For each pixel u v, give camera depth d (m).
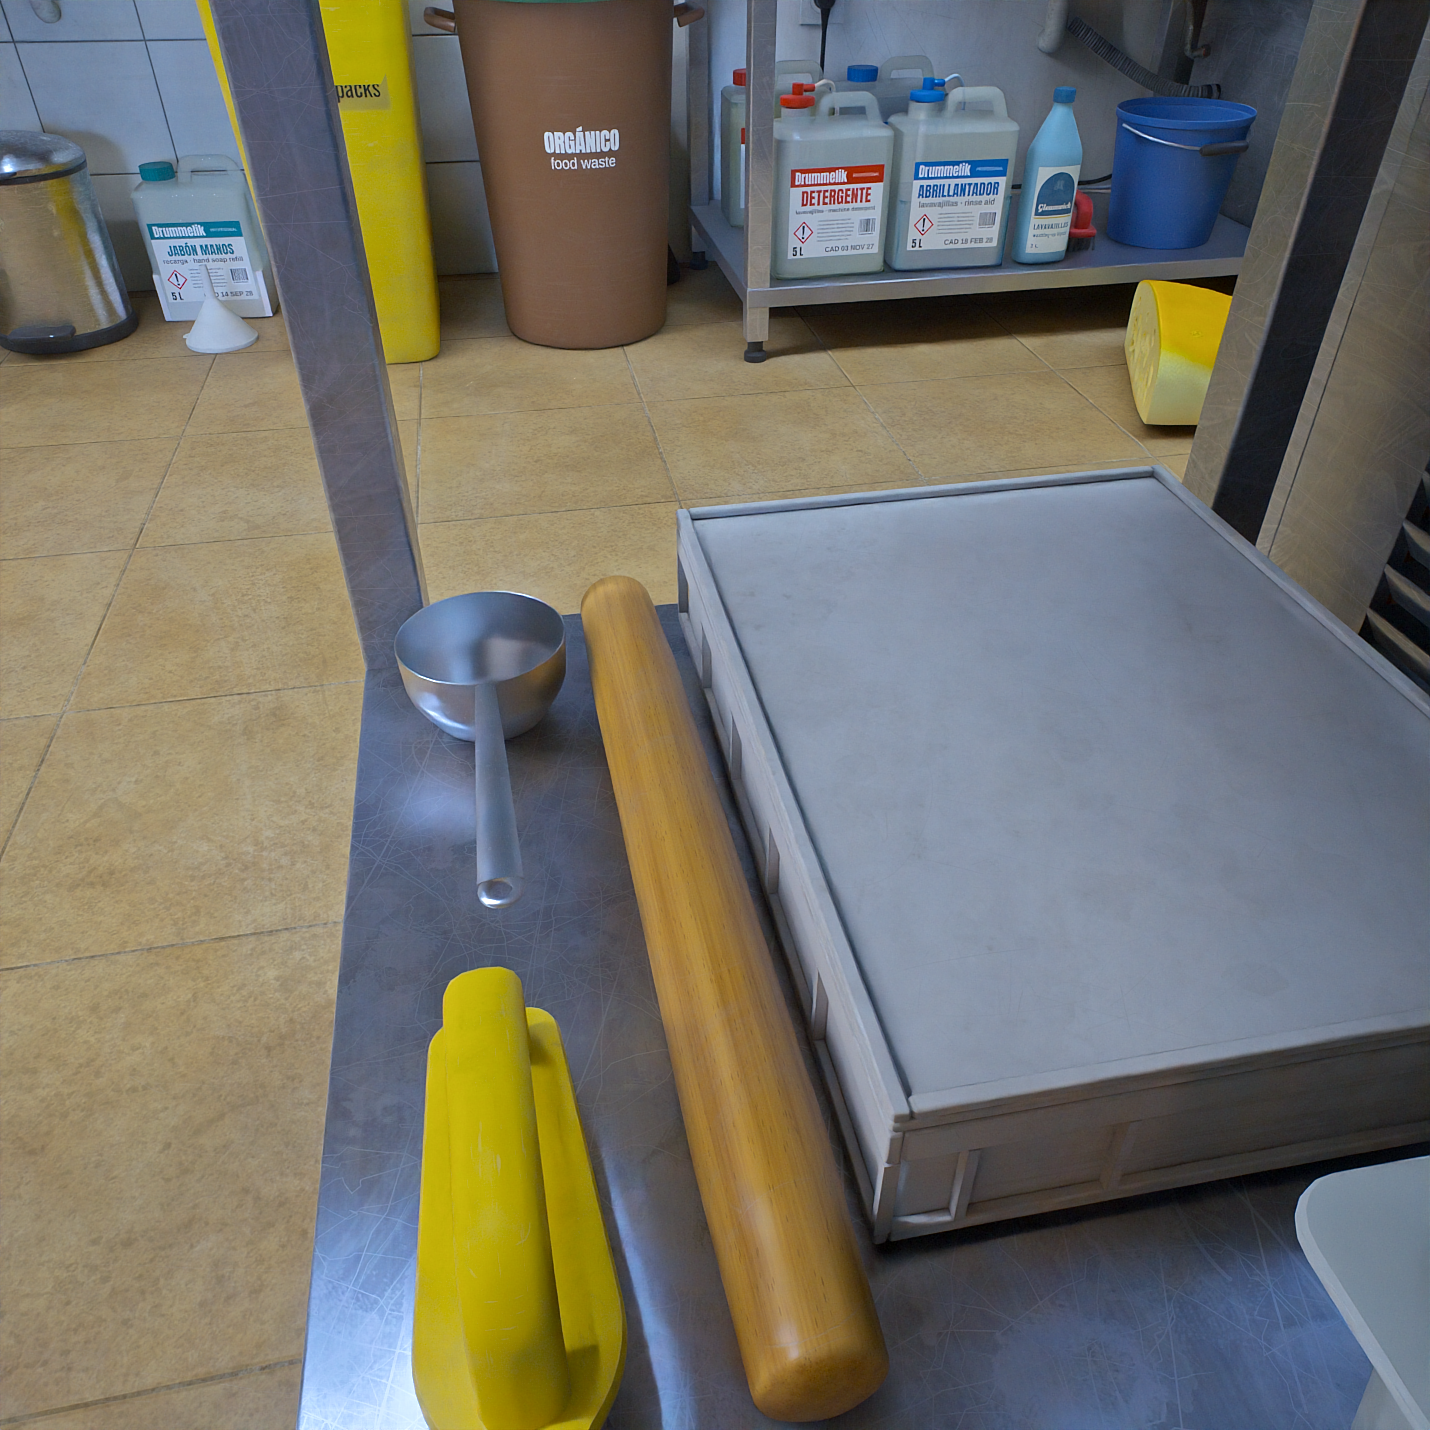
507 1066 0.355
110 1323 0.668
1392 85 0.581
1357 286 0.699
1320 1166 0.419
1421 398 0.660
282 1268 0.692
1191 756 0.485
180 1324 0.667
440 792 0.582
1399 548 0.696
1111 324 2.028
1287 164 0.617
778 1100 0.386
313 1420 0.352
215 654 1.213
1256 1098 0.377
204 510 1.473
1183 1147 0.398
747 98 1.667
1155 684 0.526
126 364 1.879
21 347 1.907
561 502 1.490
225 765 1.067
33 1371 0.648
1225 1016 0.378
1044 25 2.202
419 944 0.502
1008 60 2.226
